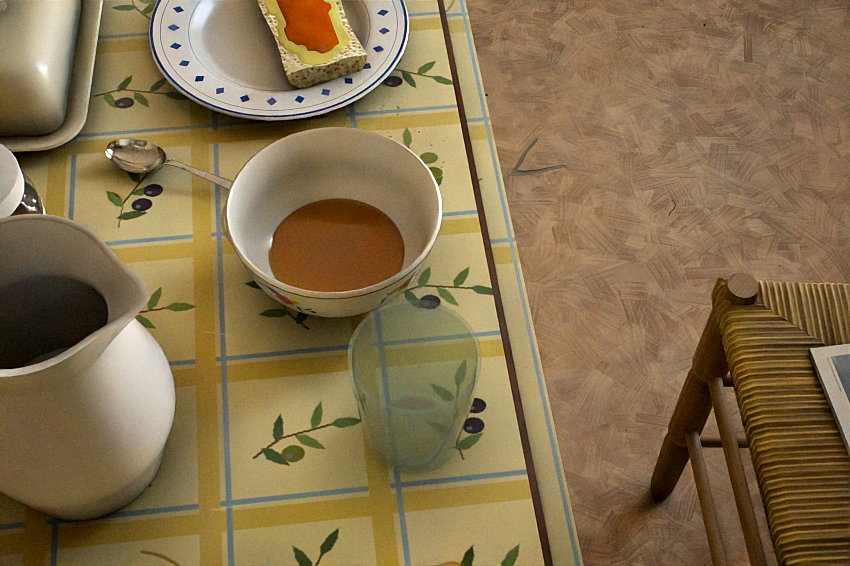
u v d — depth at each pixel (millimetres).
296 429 751
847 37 2035
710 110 1934
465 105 947
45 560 700
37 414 612
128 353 640
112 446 646
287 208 823
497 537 713
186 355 780
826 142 1900
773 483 1079
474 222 846
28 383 586
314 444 746
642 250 1774
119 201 851
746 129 1913
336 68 896
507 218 884
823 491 1072
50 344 731
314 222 821
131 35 944
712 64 1993
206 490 727
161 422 673
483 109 945
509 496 728
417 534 713
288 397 764
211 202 852
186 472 733
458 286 815
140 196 854
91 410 625
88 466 644
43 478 642
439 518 719
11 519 714
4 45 850
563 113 1925
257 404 761
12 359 720
